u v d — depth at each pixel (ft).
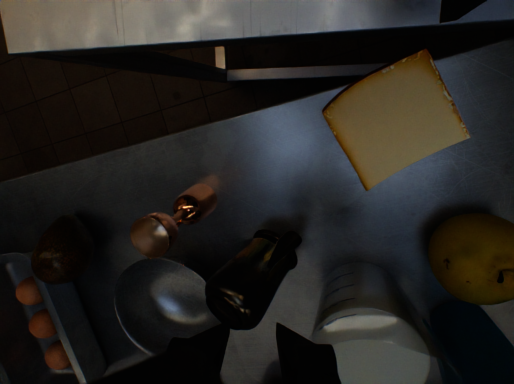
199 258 1.495
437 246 1.071
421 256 1.246
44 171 1.591
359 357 1.034
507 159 1.097
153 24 1.225
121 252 1.597
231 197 1.381
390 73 1.057
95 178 1.528
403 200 1.212
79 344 1.639
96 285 1.690
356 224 1.278
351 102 1.111
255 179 1.335
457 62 1.065
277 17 1.114
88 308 1.744
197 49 4.218
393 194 1.216
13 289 1.810
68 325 1.603
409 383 1.014
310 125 1.229
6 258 1.499
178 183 1.427
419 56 1.026
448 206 1.179
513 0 0.947
